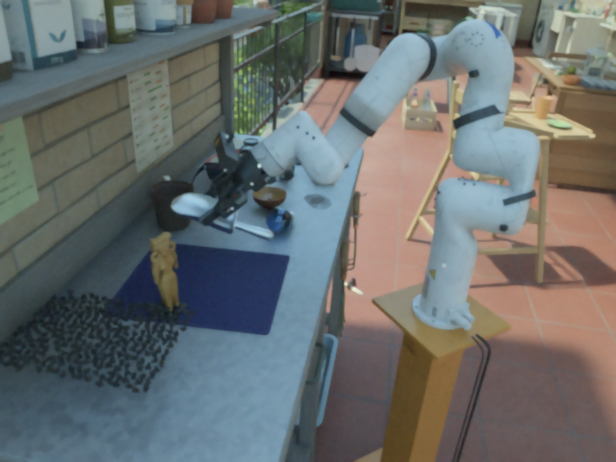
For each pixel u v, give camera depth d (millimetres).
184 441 663
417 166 4048
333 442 1687
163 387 743
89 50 777
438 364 1127
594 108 3496
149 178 1243
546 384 1976
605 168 3667
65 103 910
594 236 3137
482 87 929
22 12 620
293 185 1429
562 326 2310
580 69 4199
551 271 2735
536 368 2055
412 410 1208
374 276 2598
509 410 1850
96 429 670
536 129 2252
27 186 836
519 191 930
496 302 2452
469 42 897
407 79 942
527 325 2304
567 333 2267
